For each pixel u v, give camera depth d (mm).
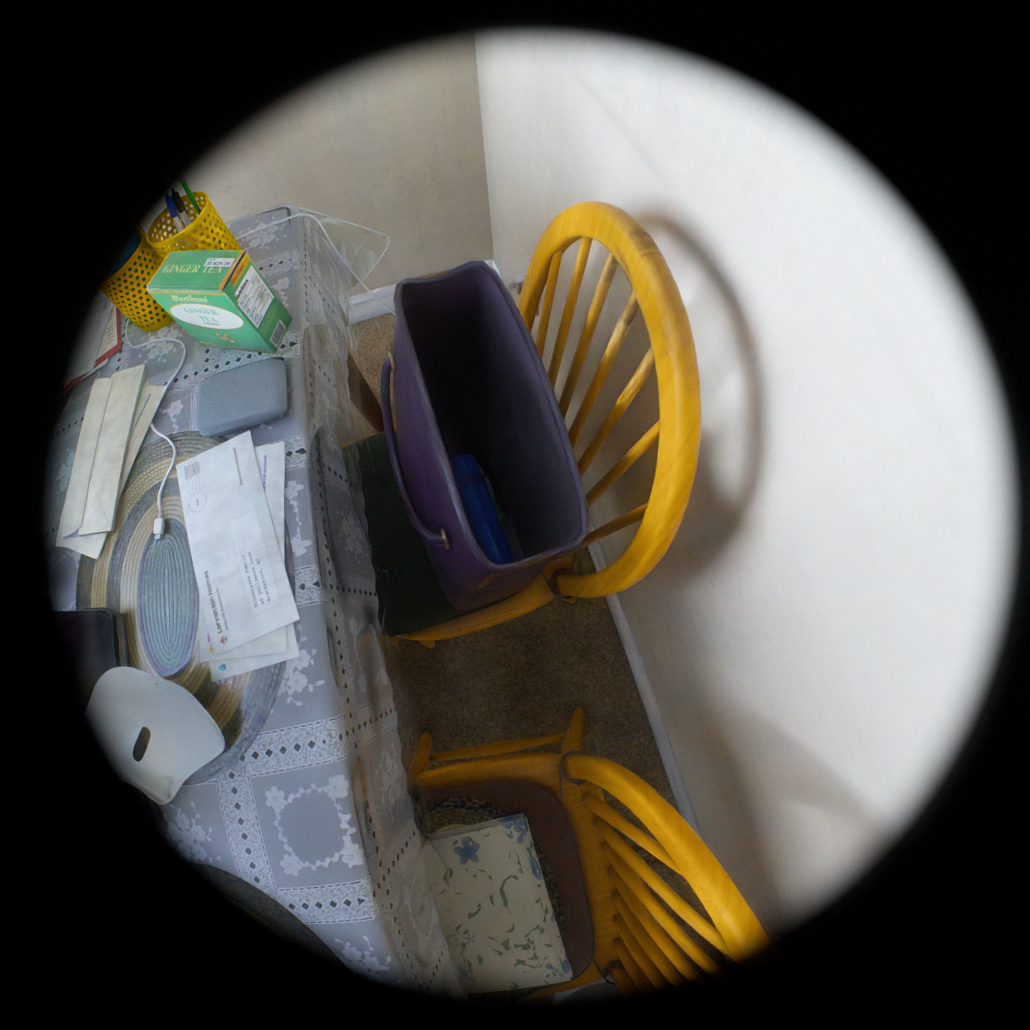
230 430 483
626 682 1130
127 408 495
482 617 737
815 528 333
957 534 210
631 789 416
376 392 1372
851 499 287
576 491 400
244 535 450
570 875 596
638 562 437
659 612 804
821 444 301
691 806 951
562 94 501
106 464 472
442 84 841
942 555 223
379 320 1453
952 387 190
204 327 488
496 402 625
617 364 647
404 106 867
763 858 596
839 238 226
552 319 929
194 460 477
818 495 319
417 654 1149
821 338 270
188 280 419
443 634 729
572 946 563
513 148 792
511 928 540
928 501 225
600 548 1124
